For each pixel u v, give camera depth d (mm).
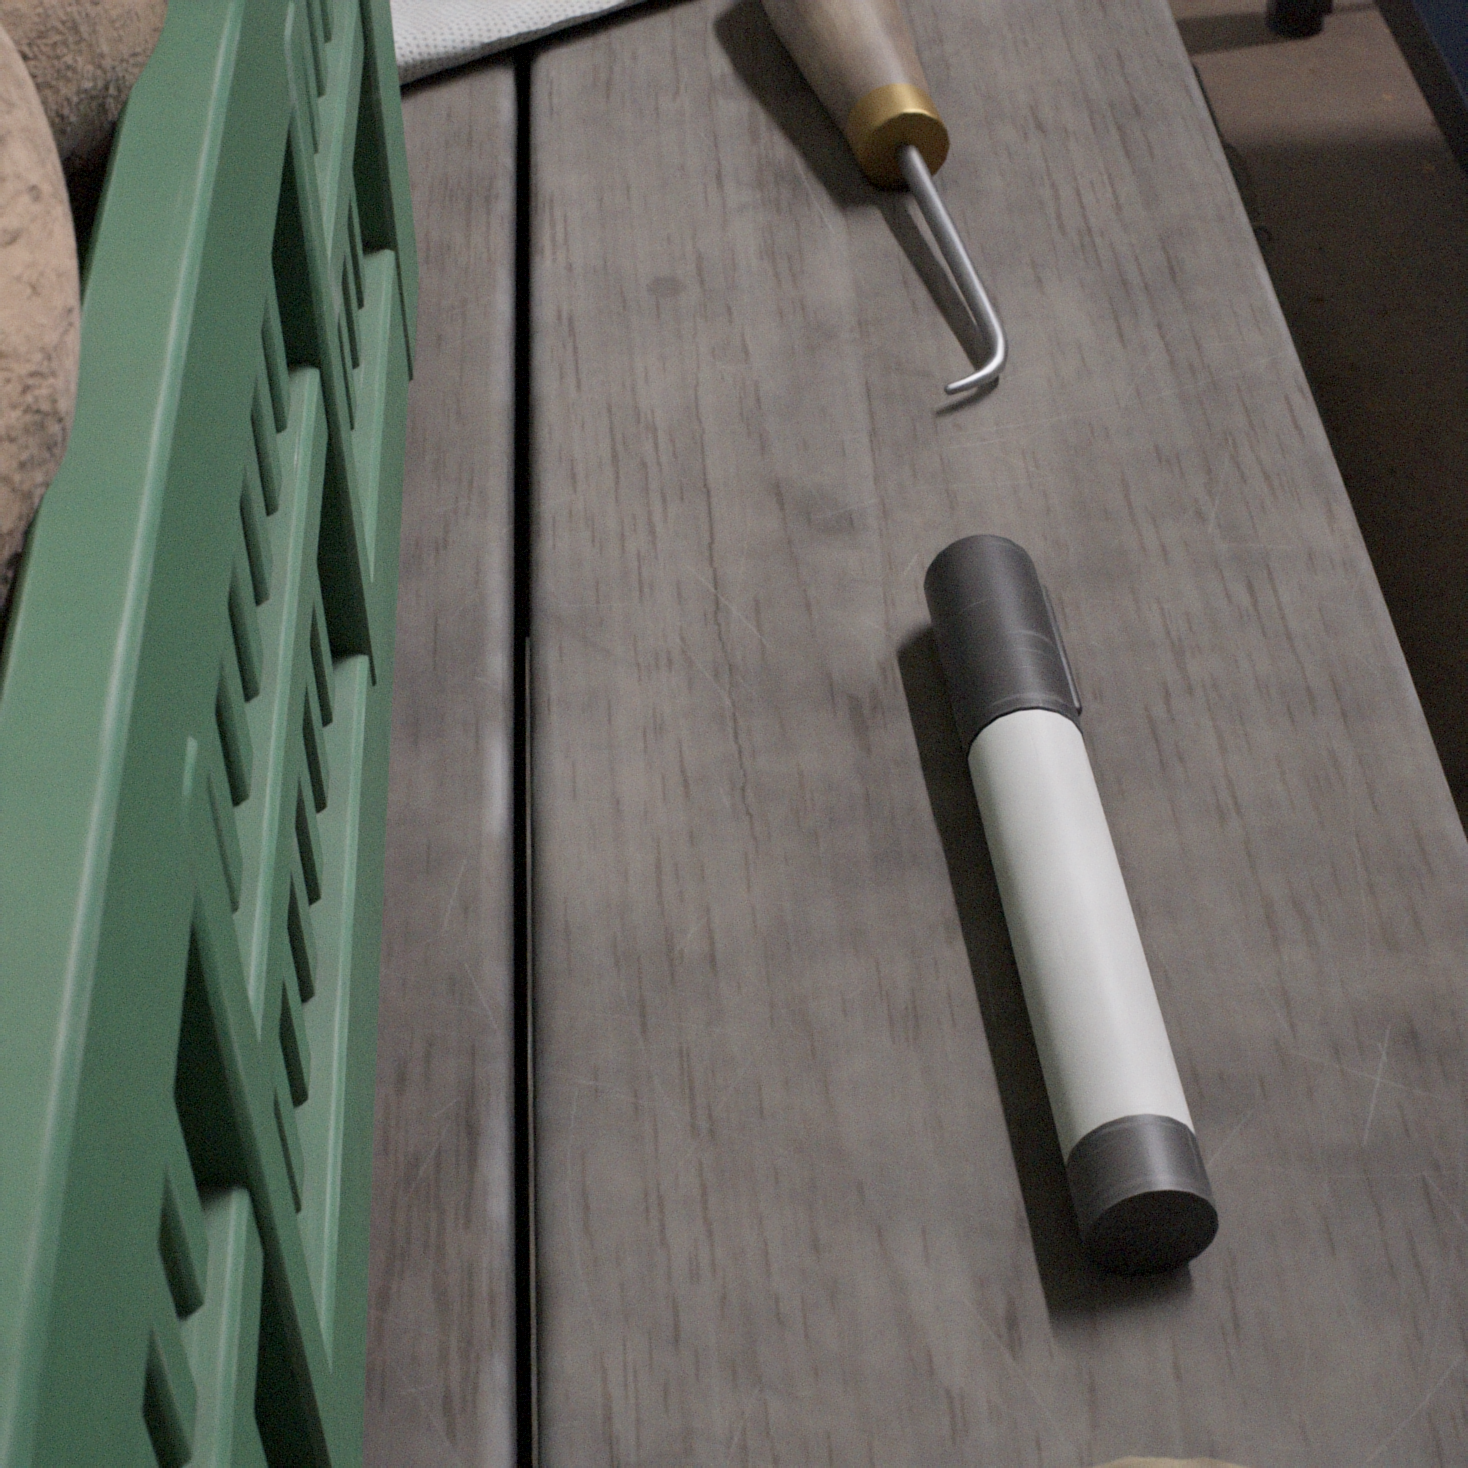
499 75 592
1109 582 465
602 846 423
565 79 589
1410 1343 354
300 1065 336
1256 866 416
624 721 443
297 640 333
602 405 504
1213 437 493
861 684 448
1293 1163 376
